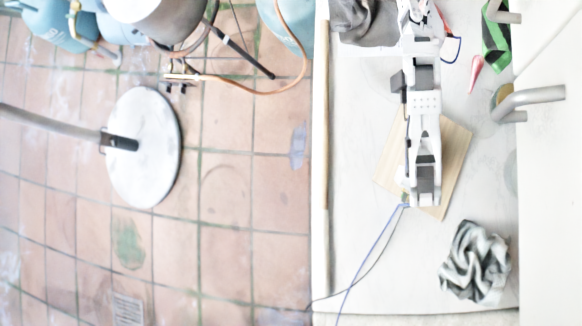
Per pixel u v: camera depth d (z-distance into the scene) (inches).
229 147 69.25
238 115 70.61
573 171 10.33
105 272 63.02
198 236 65.43
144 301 62.03
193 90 71.78
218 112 70.76
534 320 13.00
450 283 33.11
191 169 68.29
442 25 29.07
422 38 27.80
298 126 70.04
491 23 38.03
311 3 56.70
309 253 64.89
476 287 32.85
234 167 68.42
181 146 69.33
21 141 69.06
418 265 33.96
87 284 62.17
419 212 35.08
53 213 65.43
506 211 34.85
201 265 64.13
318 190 35.69
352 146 36.59
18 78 72.59
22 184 66.62
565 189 10.87
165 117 68.57
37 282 61.39
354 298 33.33
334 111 37.36
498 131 36.57
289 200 67.03
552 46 12.31
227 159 68.75
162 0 42.93
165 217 66.14
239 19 74.82
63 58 73.62
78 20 65.78
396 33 38.67
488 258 33.59
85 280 62.35
